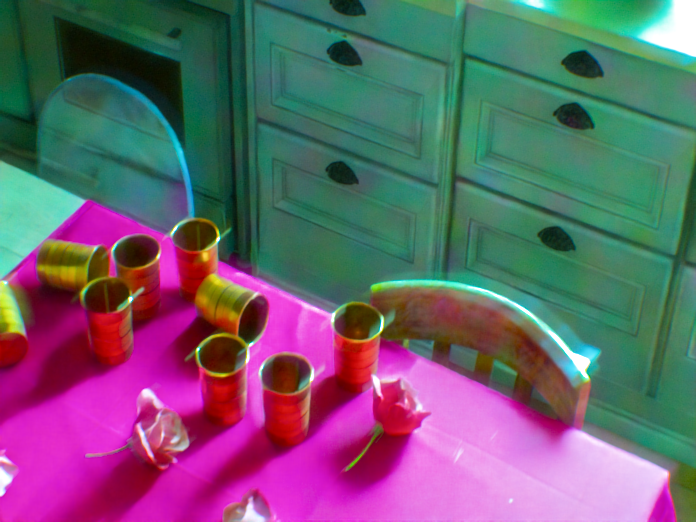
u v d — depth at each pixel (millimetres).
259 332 1961
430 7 2473
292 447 1800
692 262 2544
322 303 3109
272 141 2907
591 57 2438
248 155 3013
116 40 2947
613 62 2421
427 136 2666
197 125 2949
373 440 1812
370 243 2909
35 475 1754
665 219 2522
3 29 3138
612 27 2375
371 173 2799
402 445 1806
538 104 2544
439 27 2527
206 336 1964
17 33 3118
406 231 2855
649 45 2342
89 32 3275
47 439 1803
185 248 2030
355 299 3050
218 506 1719
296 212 2986
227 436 1813
